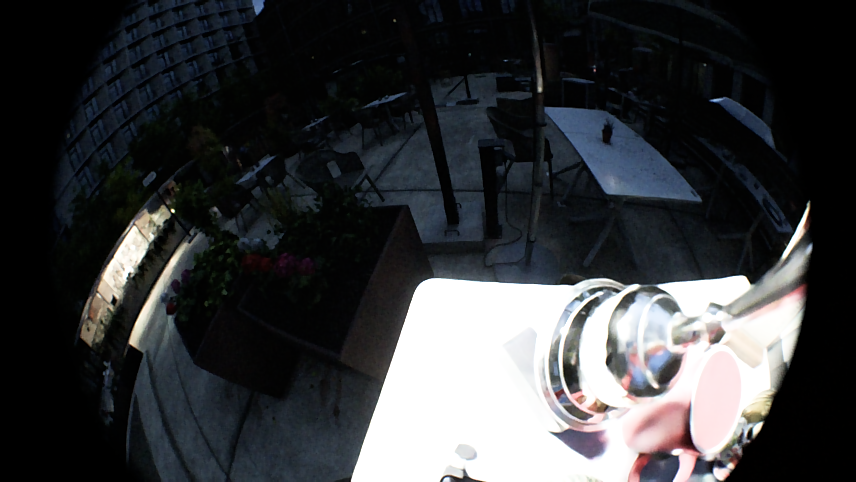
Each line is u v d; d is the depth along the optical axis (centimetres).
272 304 89.1
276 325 80.0
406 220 110.5
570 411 6.0
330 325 75.4
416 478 11.6
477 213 177.6
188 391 102.3
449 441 14.0
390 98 403.8
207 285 87.6
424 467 12.4
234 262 94.4
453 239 163.8
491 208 153.4
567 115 148.0
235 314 89.5
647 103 183.7
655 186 69.2
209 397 102.0
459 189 229.3
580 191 184.3
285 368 117.2
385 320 88.7
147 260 345.1
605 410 5.2
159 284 332.6
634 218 142.9
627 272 115.1
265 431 86.8
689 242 103.0
